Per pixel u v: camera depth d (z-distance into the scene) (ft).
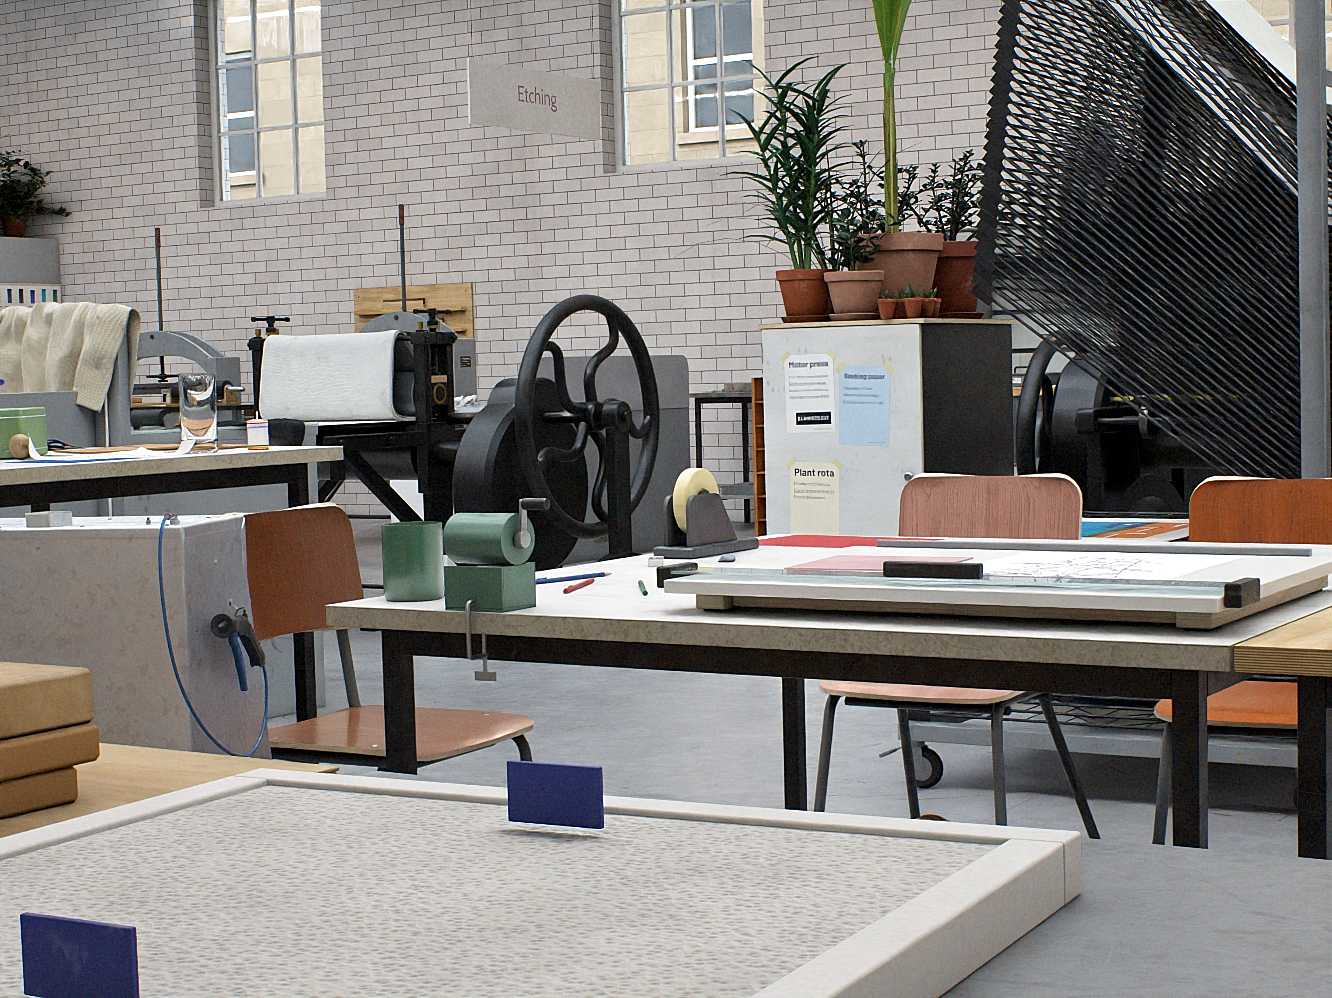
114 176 58.014
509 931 1.539
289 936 1.539
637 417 40.952
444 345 30.768
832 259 27.255
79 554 10.306
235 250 55.900
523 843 1.828
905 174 45.866
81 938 1.352
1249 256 15.975
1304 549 8.903
